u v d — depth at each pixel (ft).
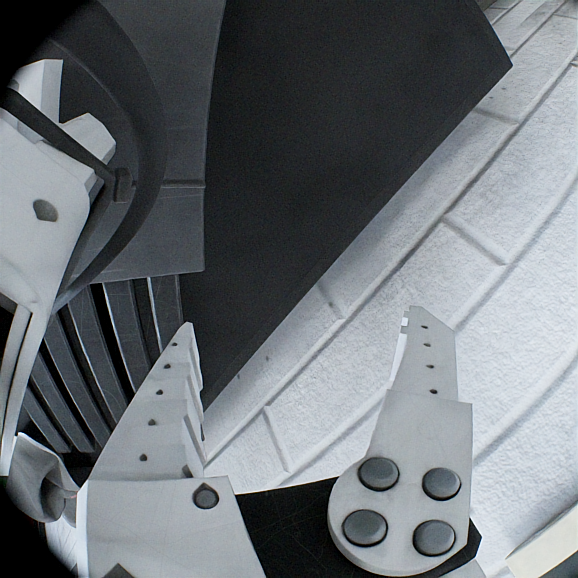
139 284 0.514
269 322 0.835
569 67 0.714
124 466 0.170
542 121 0.741
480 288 0.719
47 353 0.498
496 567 0.424
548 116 0.731
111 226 0.403
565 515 0.347
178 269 0.487
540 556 0.333
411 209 0.946
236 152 0.568
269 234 0.692
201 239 0.477
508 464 0.523
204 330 0.757
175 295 0.530
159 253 0.459
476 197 0.813
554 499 0.428
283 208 0.671
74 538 2.208
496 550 0.446
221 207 0.617
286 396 0.974
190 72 0.337
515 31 0.927
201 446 0.253
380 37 0.527
